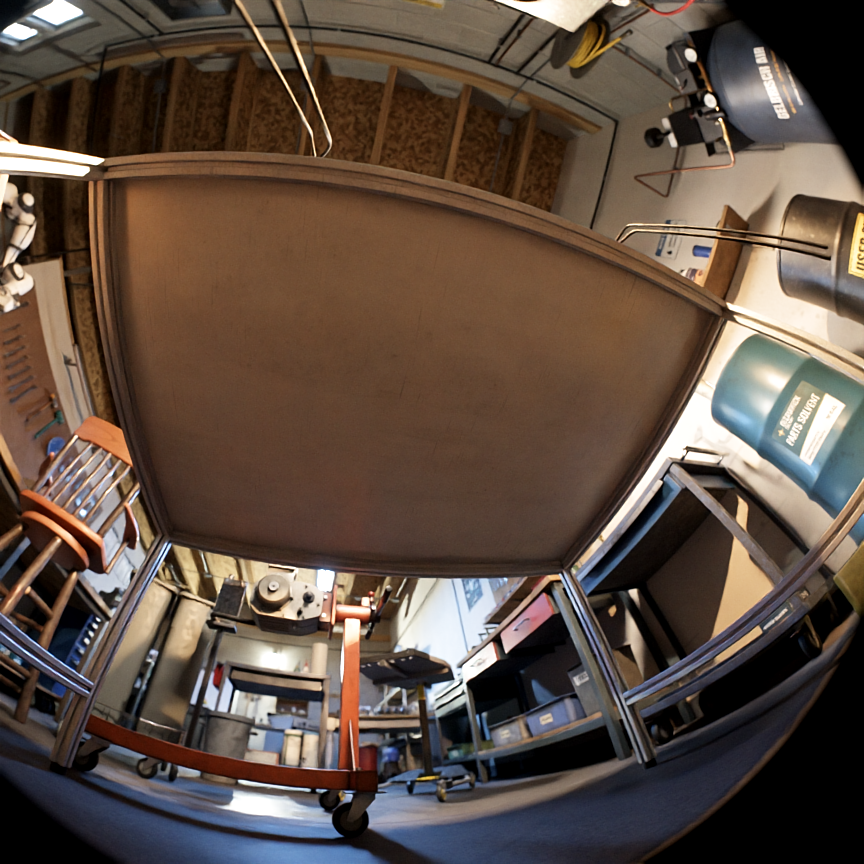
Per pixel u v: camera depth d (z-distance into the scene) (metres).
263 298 0.514
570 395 0.621
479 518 0.798
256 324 0.536
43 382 1.643
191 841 0.172
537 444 0.682
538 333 0.554
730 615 0.732
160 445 0.661
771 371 0.553
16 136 1.616
